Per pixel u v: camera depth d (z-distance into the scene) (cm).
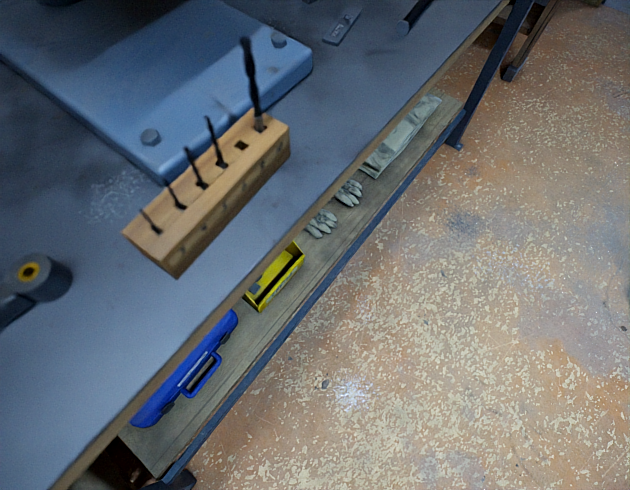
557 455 103.5
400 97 45.4
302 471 100.7
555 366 115.0
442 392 110.9
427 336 118.9
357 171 122.3
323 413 107.6
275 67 42.4
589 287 127.9
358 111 44.1
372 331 119.4
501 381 112.7
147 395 32.0
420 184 148.1
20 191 37.8
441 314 122.4
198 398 88.5
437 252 133.5
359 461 102.0
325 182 39.0
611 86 178.2
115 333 31.0
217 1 48.5
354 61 48.5
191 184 33.0
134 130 37.4
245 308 99.3
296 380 111.8
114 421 29.5
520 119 166.5
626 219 141.7
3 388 28.8
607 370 114.7
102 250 34.7
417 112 126.7
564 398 110.6
